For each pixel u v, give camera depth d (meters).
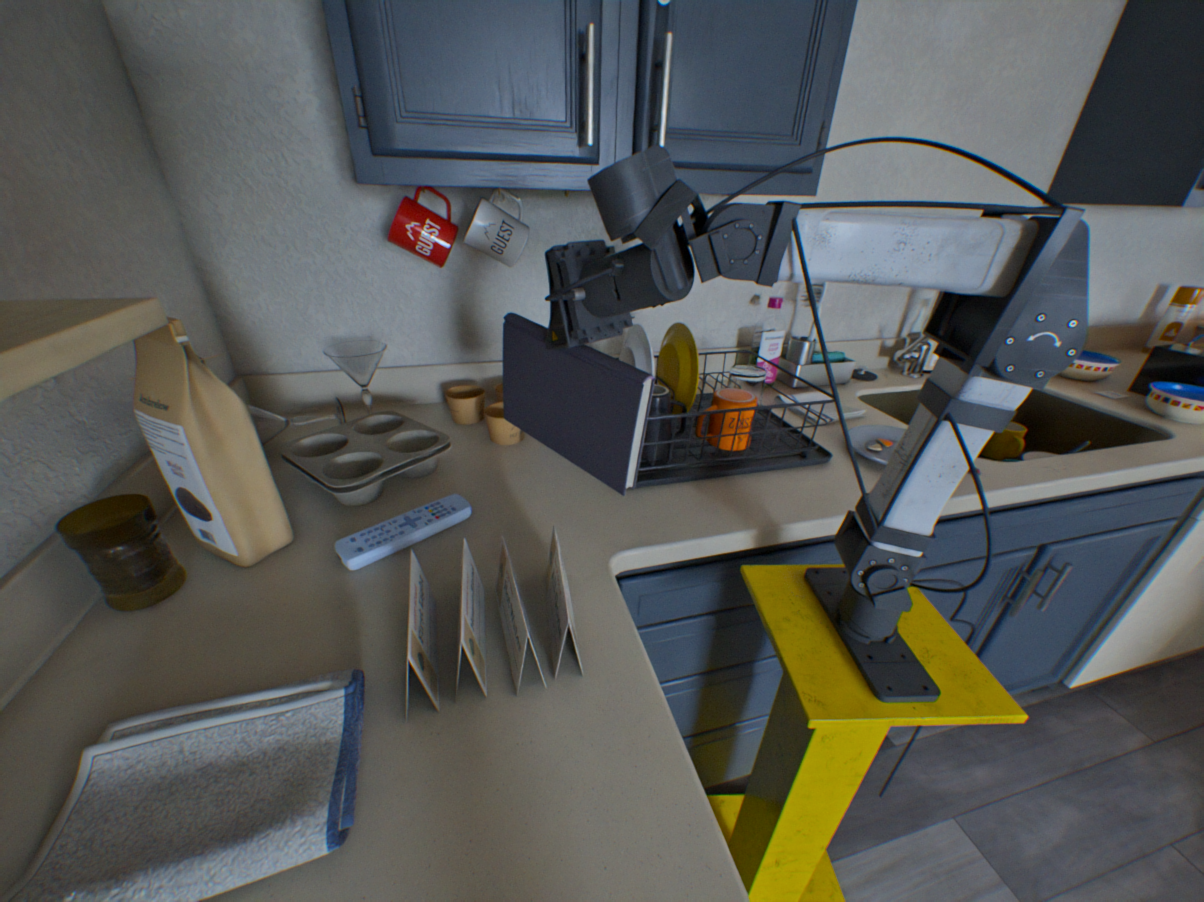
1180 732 1.405
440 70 0.629
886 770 1.292
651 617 0.783
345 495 0.738
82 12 0.686
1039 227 0.352
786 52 0.724
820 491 0.828
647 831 0.380
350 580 0.615
